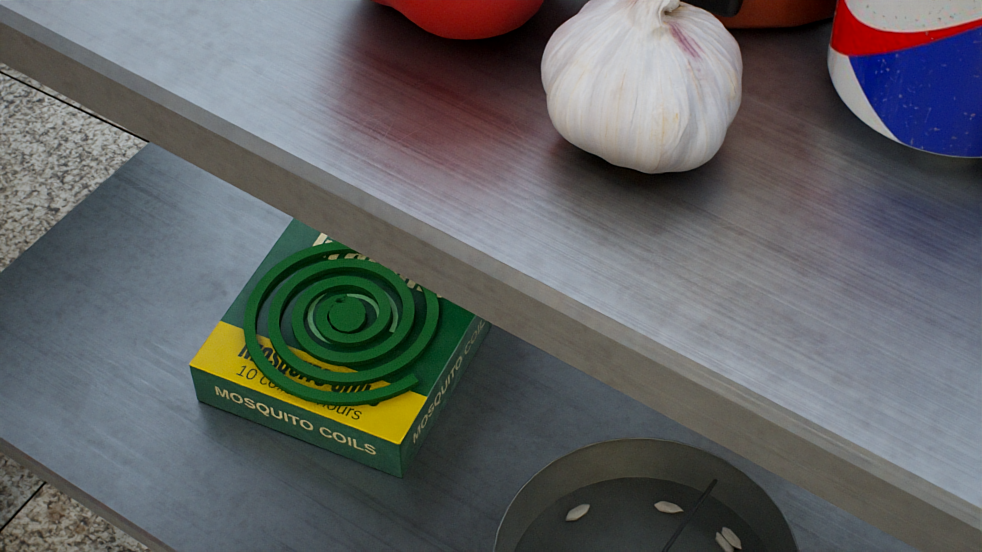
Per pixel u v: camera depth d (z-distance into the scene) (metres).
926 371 0.404
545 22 0.486
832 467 0.397
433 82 0.470
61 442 0.950
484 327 0.986
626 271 0.425
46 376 0.980
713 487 0.915
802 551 0.900
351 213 0.450
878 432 0.393
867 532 0.907
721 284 0.422
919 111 0.430
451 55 0.477
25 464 0.952
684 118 0.420
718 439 0.417
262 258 1.037
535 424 0.954
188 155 0.481
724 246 0.430
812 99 0.464
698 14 0.429
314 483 0.930
